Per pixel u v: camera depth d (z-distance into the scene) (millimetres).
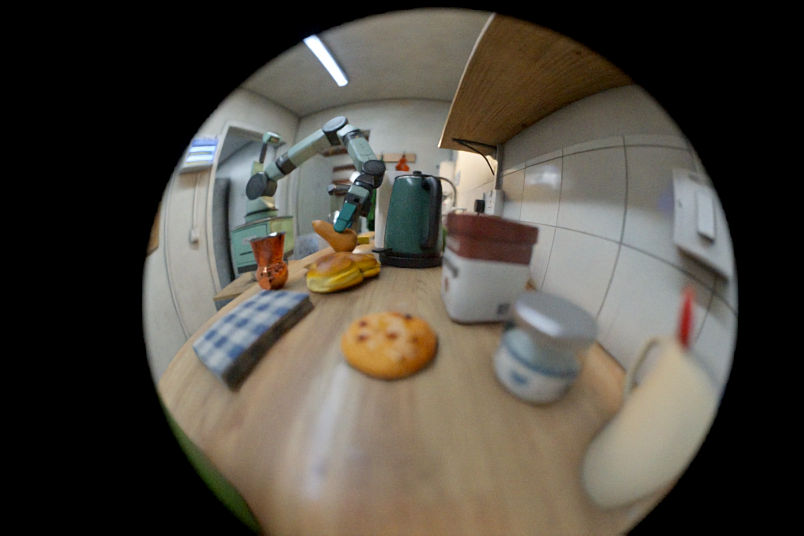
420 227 388
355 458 73
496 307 213
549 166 265
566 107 149
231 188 924
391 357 135
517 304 124
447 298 235
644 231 109
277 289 253
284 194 1346
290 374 115
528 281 390
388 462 75
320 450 70
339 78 477
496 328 216
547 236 313
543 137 259
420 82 802
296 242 1761
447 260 236
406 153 1425
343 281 254
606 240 175
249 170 924
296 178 1392
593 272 207
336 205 9319
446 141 498
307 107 775
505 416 110
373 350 138
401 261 403
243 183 977
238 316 134
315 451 68
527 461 76
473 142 475
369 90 834
